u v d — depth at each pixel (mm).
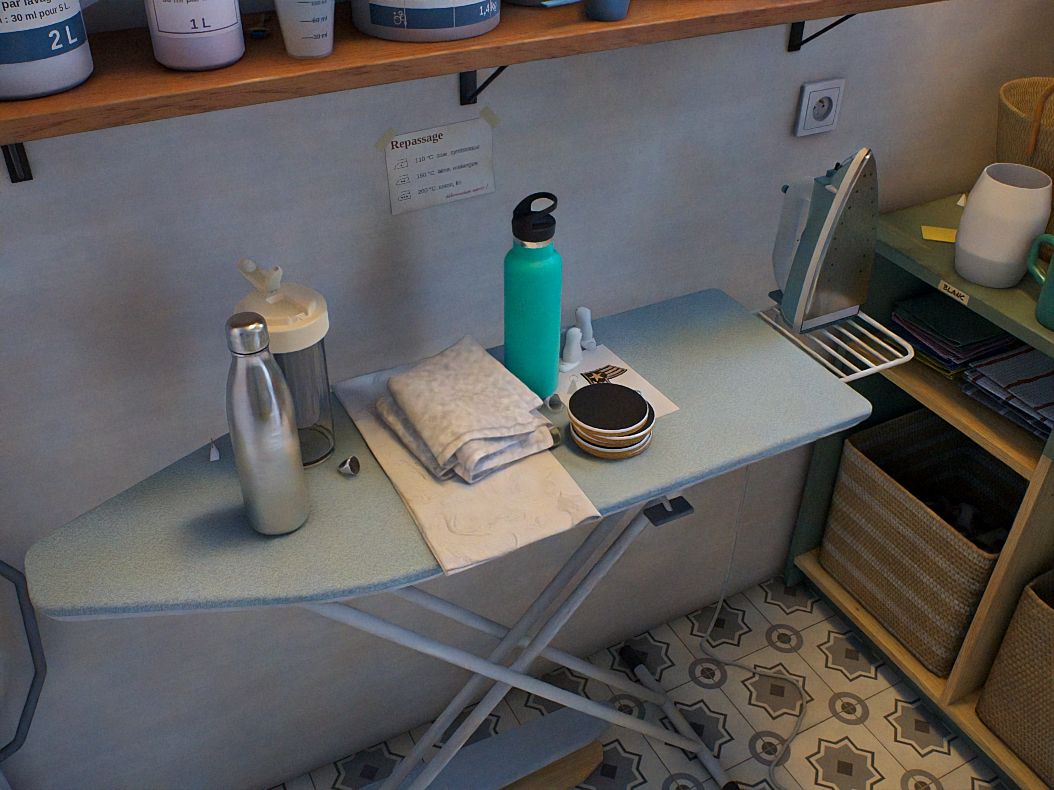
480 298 1443
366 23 1011
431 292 1397
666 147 1455
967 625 1823
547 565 1849
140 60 947
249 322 974
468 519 1132
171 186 1145
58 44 850
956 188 1823
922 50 1594
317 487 1177
